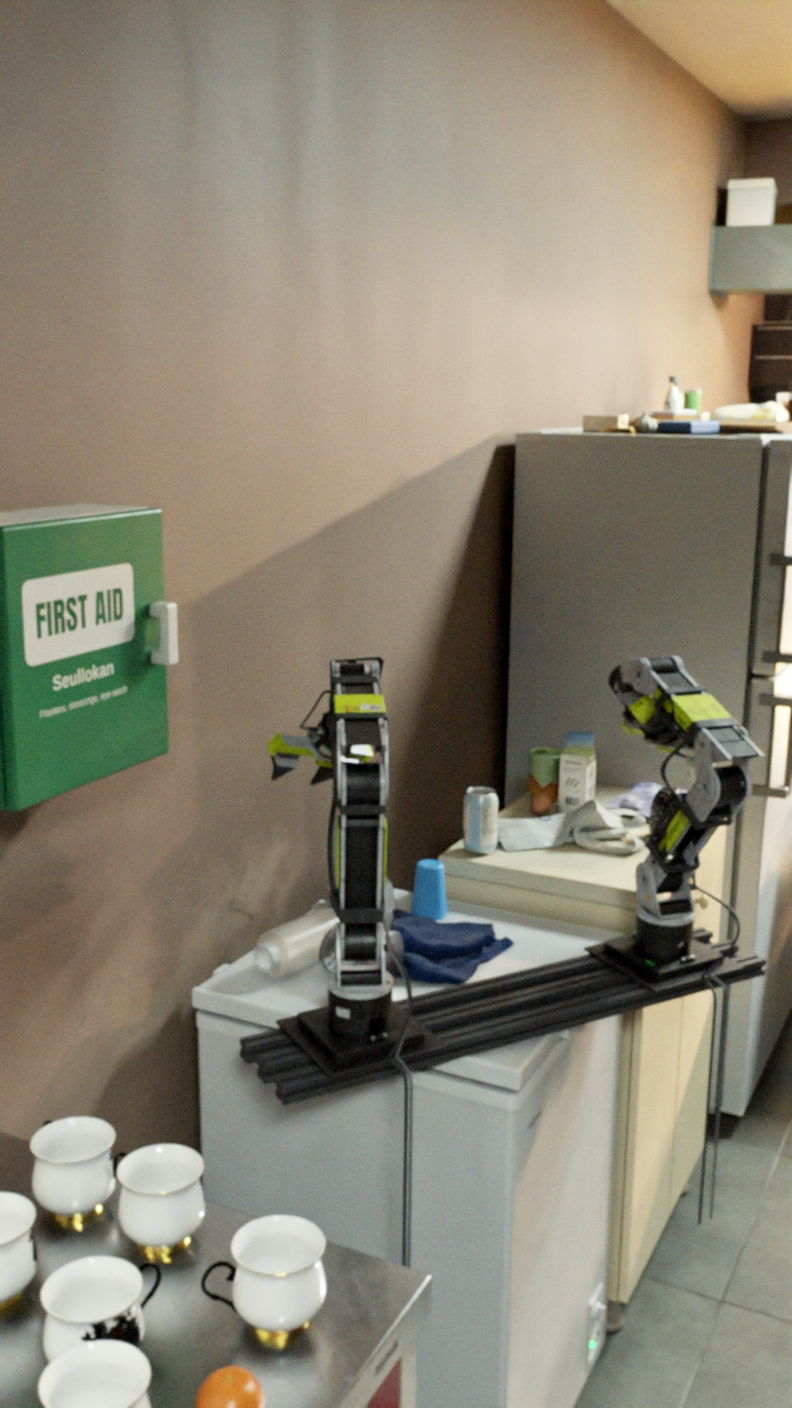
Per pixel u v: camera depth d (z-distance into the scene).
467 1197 1.968
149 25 1.876
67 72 1.739
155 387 1.980
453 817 3.209
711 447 2.984
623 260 3.908
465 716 3.206
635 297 4.053
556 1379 2.262
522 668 3.302
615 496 3.107
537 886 2.447
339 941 1.878
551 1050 2.029
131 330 1.915
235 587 2.235
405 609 2.839
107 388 1.882
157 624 1.820
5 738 1.590
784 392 5.720
